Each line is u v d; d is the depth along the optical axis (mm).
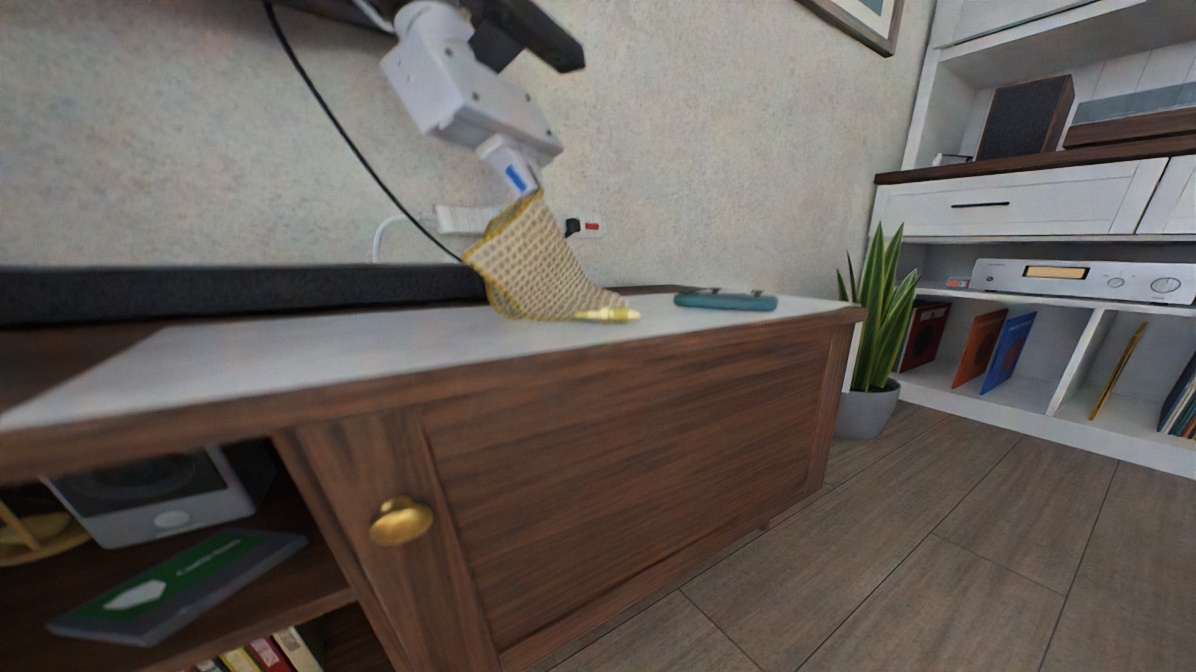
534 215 368
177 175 432
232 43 425
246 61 435
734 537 576
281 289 407
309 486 250
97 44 378
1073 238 972
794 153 1001
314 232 514
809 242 1163
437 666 332
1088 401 1227
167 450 184
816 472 678
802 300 595
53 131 379
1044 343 1410
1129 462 1042
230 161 452
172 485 328
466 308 484
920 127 1233
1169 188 830
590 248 753
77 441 167
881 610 598
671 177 808
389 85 510
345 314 433
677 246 876
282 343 302
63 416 172
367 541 264
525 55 588
